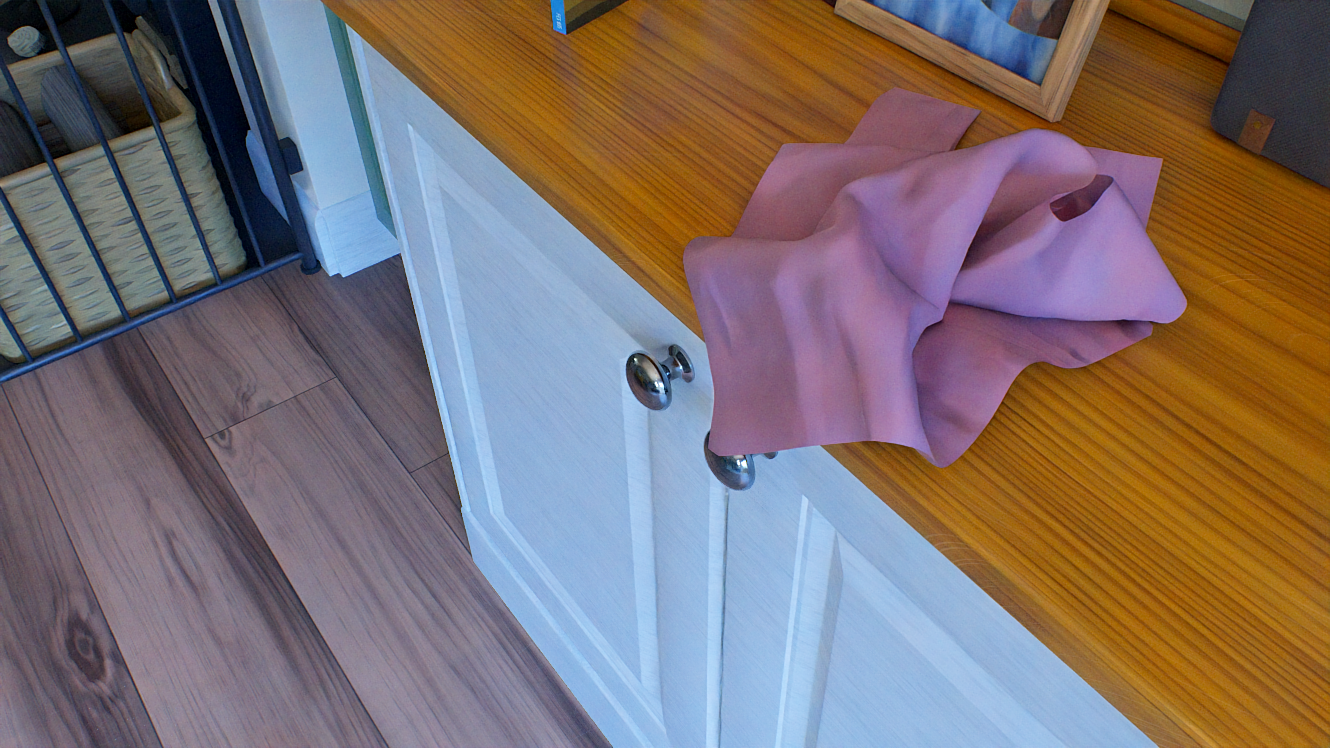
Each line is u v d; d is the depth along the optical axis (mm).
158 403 1537
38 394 1554
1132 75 680
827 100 668
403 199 924
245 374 1573
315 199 1637
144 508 1408
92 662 1255
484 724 1192
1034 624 430
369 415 1513
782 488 592
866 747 653
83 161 1458
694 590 770
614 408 743
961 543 446
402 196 923
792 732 750
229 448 1476
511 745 1175
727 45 716
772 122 652
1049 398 493
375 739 1183
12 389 1562
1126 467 465
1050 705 476
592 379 753
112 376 1576
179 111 1554
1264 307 532
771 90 677
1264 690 393
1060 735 480
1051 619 419
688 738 939
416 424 1500
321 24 1477
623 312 660
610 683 1072
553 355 795
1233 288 542
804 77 687
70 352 1561
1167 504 451
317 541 1367
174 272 1635
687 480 693
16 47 2160
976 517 448
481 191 765
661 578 815
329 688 1226
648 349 654
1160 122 644
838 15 741
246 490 1425
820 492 559
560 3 714
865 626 586
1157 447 472
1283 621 412
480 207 797
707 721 878
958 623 507
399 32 737
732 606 725
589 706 1175
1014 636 475
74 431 1503
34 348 1572
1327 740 379
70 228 1504
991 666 501
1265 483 457
